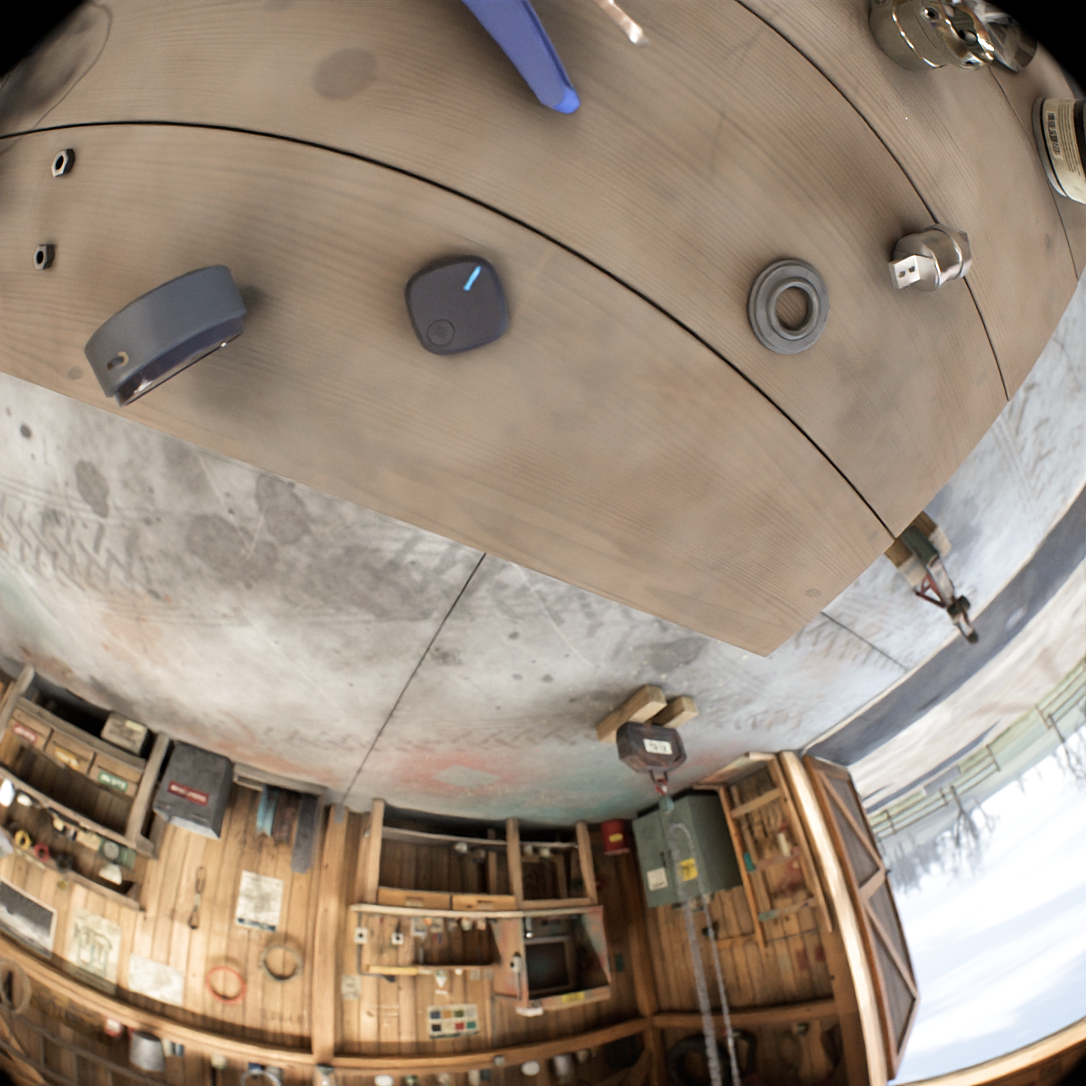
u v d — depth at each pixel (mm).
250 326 131
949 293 122
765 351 157
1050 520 1357
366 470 185
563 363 160
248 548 1149
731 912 2628
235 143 76
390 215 113
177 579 1199
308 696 1733
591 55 72
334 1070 1282
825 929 1745
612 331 152
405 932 2475
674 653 1689
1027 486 1175
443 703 1813
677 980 2629
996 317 123
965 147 59
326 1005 1666
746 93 77
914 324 139
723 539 232
